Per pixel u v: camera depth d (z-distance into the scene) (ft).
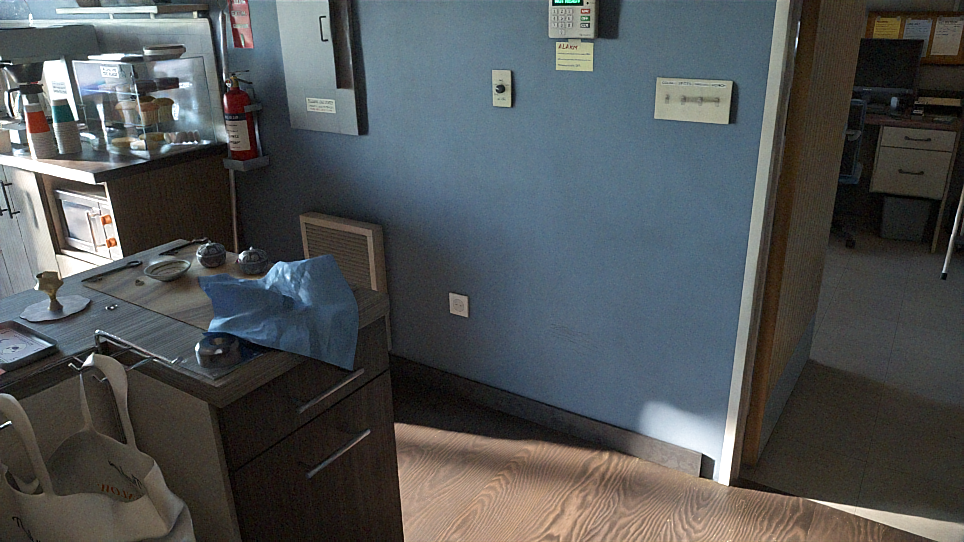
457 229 8.262
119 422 4.262
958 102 13.375
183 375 3.796
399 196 8.597
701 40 6.085
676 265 6.889
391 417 5.072
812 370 9.488
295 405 4.222
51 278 4.497
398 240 8.845
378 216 8.902
